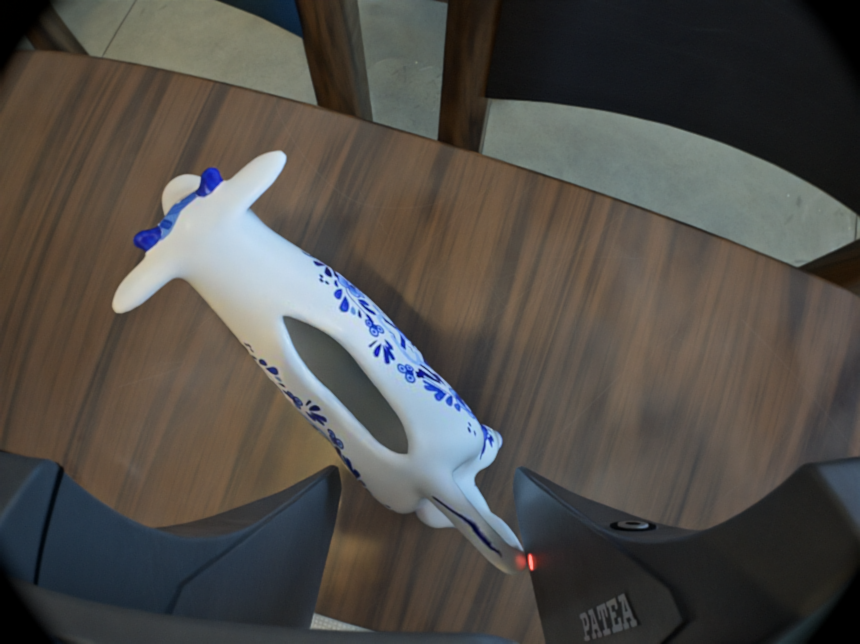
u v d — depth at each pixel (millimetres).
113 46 1061
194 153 215
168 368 203
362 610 189
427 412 124
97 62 224
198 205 109
